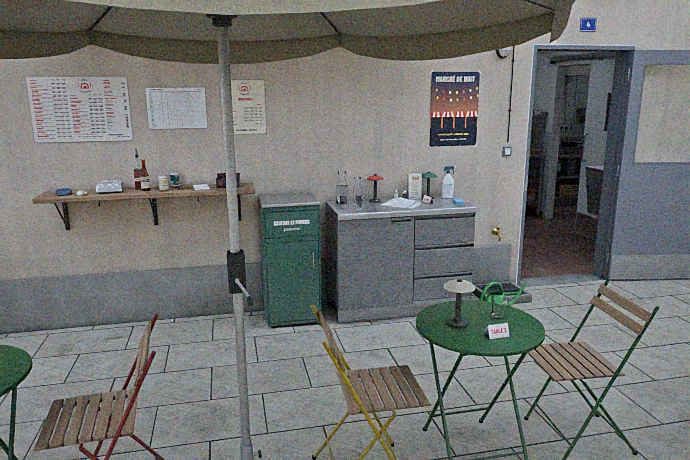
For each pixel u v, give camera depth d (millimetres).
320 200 4527
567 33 4649
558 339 4078
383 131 4505
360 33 2929
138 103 4056
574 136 8908
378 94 4424
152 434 2994
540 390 3401
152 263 4353
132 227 4255
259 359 3806
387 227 4195
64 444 2169
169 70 4049
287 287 4215
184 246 4376
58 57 3874
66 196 3856
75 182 4090
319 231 4164
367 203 4446
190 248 4390
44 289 4208
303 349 3947
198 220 4352
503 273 5047
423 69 4455
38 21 2392
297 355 3860
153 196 3943
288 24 2873
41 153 3995
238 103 4203
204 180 4289
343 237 4138
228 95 1970
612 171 5124
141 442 2619
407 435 2970
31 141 3962
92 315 4333
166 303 4438
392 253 4255
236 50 2977
